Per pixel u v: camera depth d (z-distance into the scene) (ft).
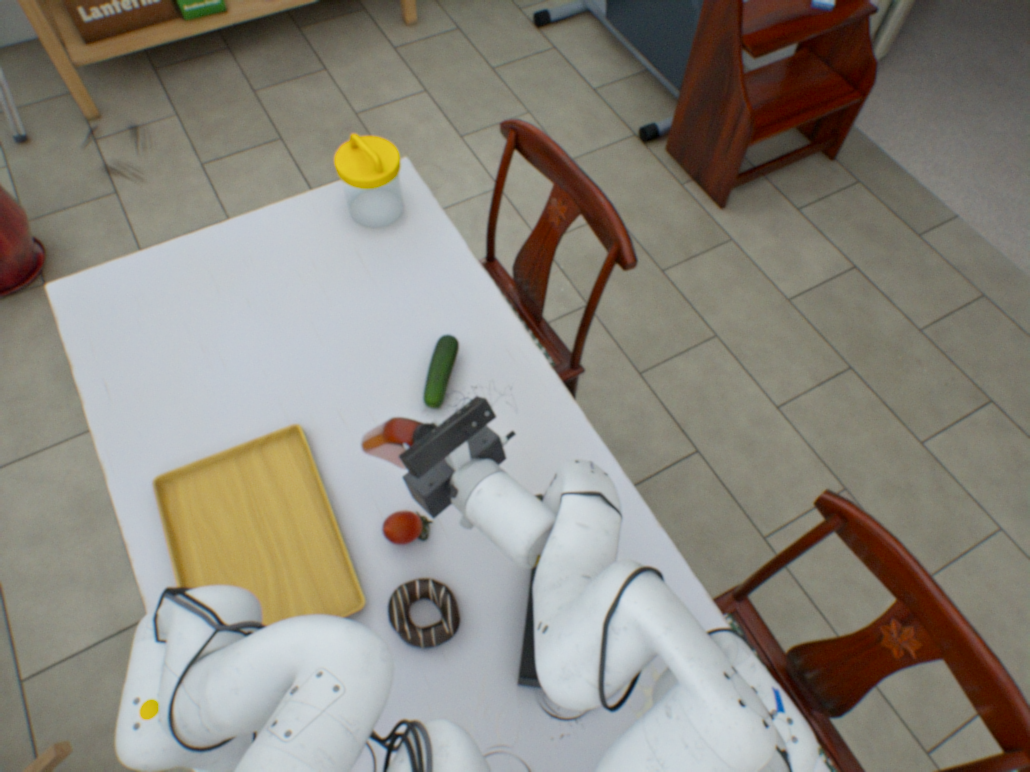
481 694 3.632
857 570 6.441
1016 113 9.686
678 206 8.625
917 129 9.462
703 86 7.988
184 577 3.861
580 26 10.349
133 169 8.625
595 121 9.339
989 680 3.311
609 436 7.034
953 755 5.715
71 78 8.541
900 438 7.132
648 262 8.169
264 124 9.098
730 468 6.904
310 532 4.020
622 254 4.618
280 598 3.833
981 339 7.777
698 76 7.992
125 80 9.423
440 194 8.594
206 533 3.998
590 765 3.488
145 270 4.913
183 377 4.500
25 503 6.497
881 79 9.962
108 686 5.759
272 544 3.979
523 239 8.280
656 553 4.031
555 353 5.747
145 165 8.666
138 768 2.591
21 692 5.718
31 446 6.778
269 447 4.273
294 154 8.848
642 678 3.696
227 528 4.016
